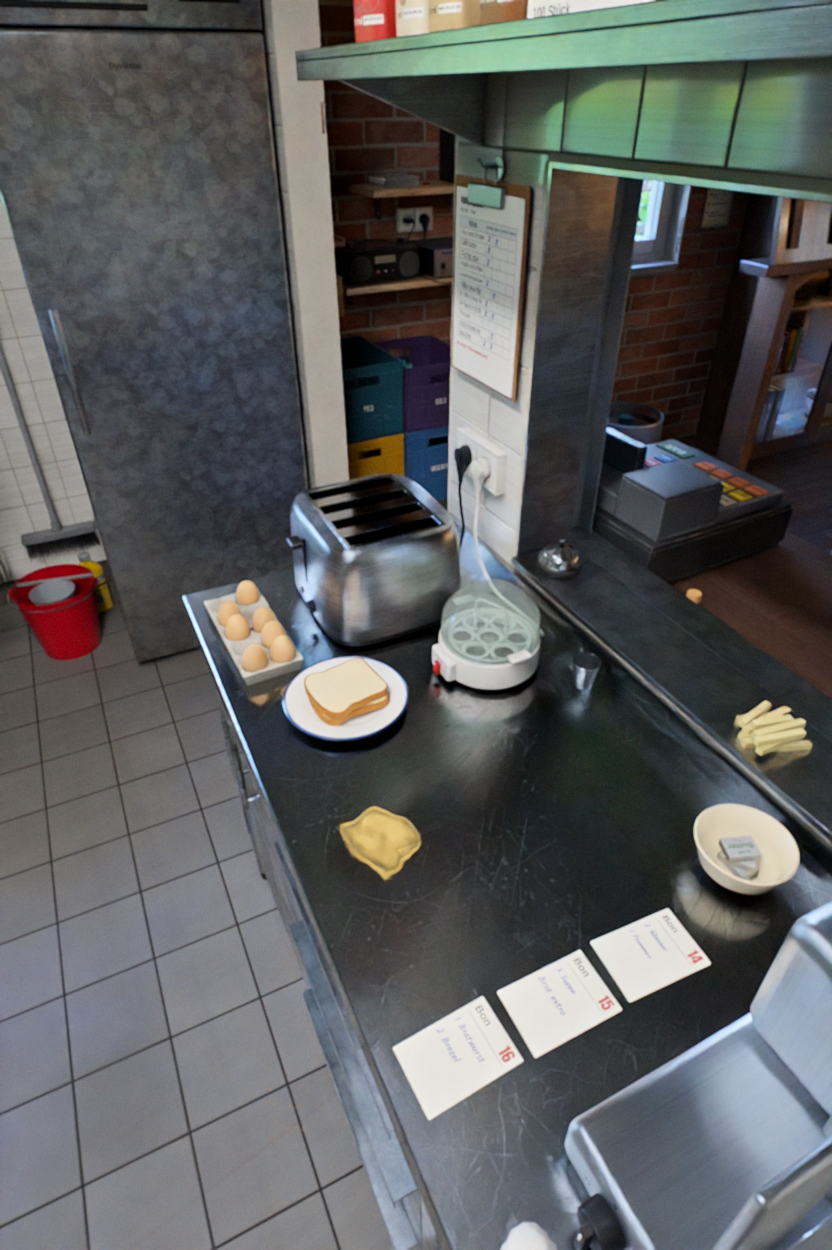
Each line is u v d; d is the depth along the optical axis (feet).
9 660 8.970
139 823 6.950
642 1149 2.055
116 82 5.816
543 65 1.987
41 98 5.672
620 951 2.766
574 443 4.367
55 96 5.701
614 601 4.246
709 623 4.064
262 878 6.452
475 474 4.573
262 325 7.274
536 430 4.194
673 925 2.851
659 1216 1.932
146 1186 4.639
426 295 10.272
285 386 7.699
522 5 2.411
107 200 6.193
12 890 6.374
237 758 4.247
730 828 3.131
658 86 2.777
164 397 7.228
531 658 3.927
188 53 5.917
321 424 8.008
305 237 6.942
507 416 4.339
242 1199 4.581
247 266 6.933
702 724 3.433
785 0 1.367
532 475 4.356
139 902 6.270
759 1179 1.996
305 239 6.951
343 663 3.980
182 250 6.629
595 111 3.095
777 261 9.984
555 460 4.372
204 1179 4.667
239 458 7.893
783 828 2.999
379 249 8.848
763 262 10.302
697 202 11.386
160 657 8.996
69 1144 4.828
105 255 6.393
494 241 3.883
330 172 8.931
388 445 9.656
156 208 6.375
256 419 7.749
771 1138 2.074
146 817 7.007
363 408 9.224
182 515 7.951
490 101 3.713
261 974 5.750
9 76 5.528
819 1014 2.003
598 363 4.348
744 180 2.557
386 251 8.897
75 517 9.759
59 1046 5.325
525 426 4.194
